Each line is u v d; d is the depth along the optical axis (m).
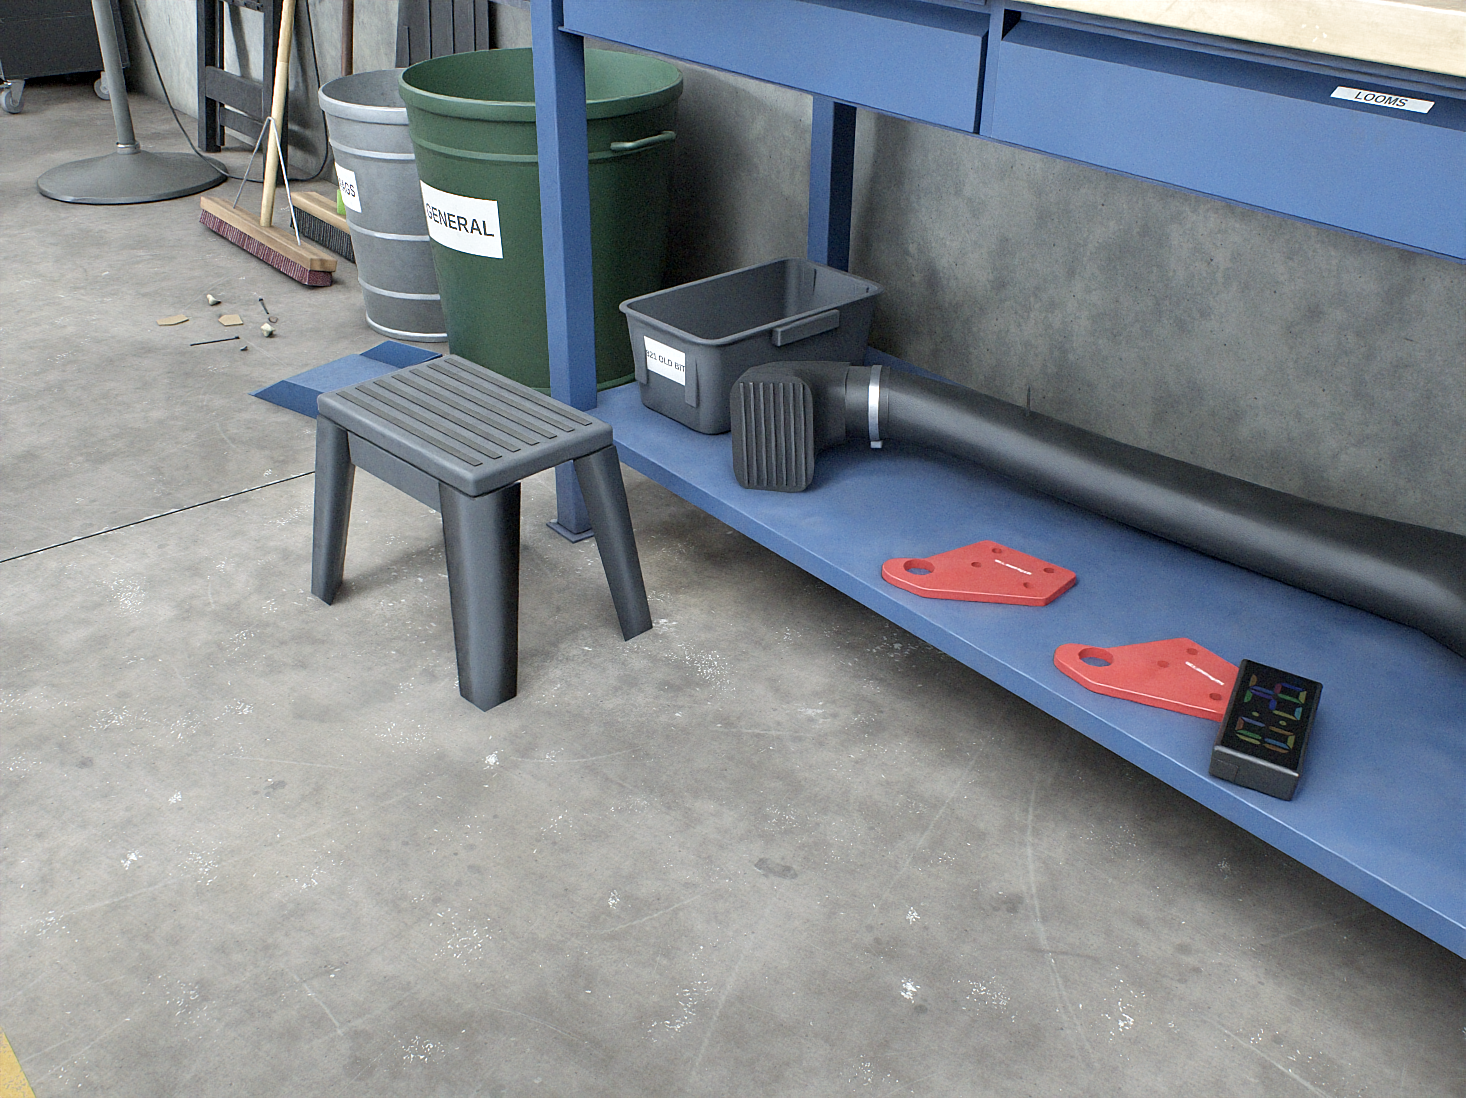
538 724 1.774
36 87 4.889
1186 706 1.460
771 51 1.537
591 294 2.031
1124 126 1.227
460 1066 1.317
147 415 2.559
